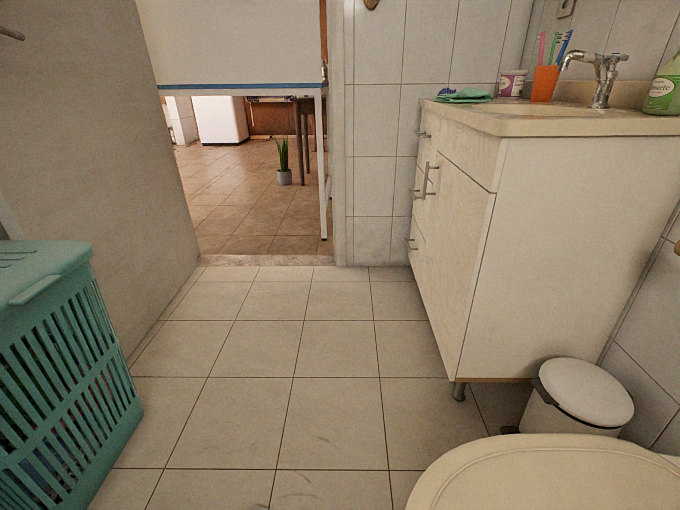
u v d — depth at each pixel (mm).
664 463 458
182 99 5161
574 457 465
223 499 795
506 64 1318
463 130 835
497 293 803
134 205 1252
